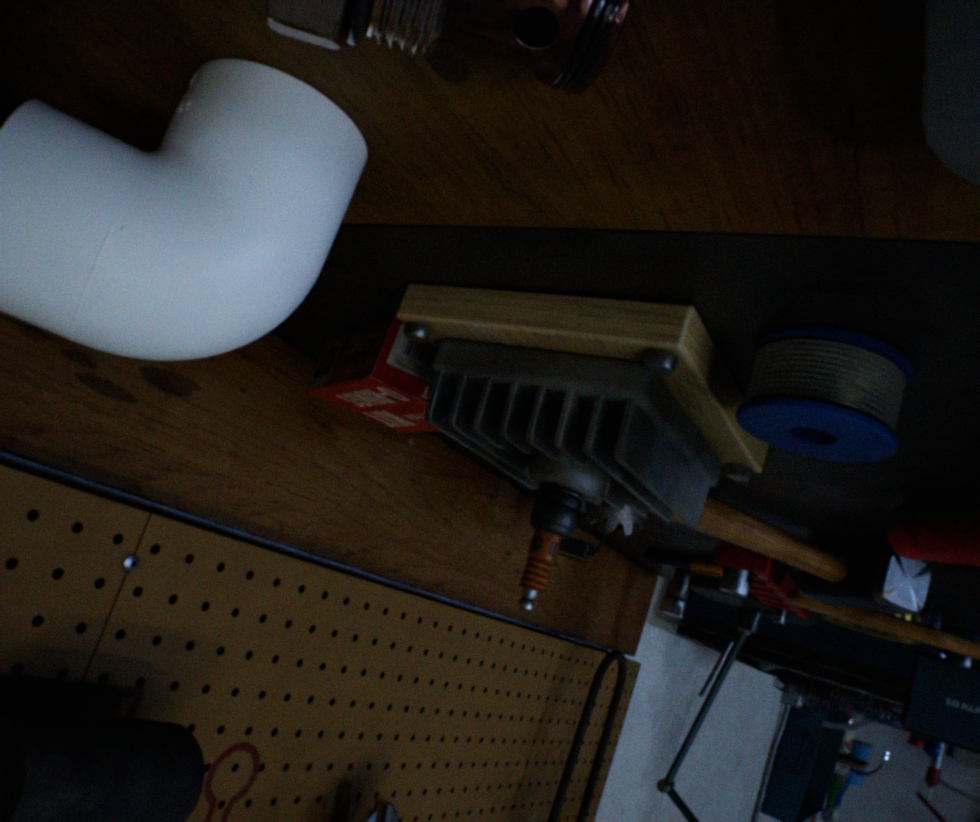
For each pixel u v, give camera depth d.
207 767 0.498
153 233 0.197
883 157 0.169
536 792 0.921
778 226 0.209
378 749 0.647
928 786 3.998
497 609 0.816
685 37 0.156
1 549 0.369
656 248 0.243
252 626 0.511
